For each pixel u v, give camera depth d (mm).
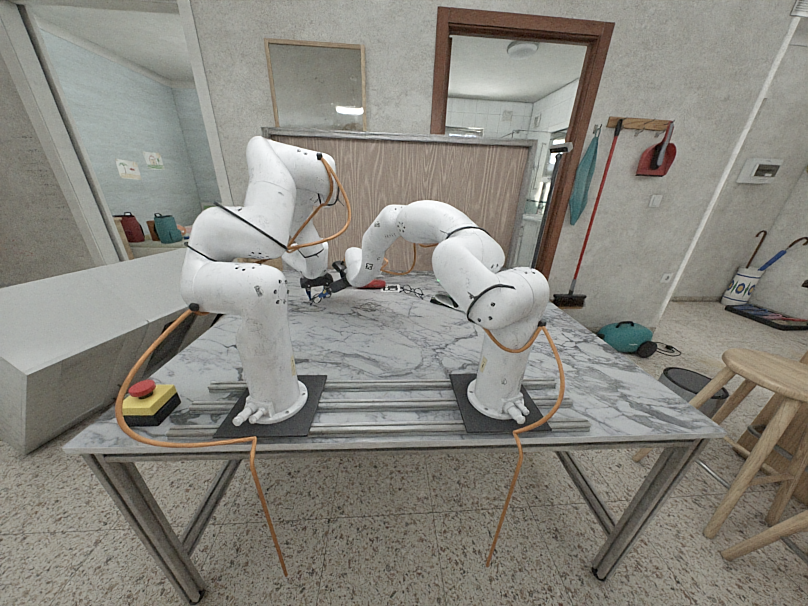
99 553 896
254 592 825
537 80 3391
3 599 787
